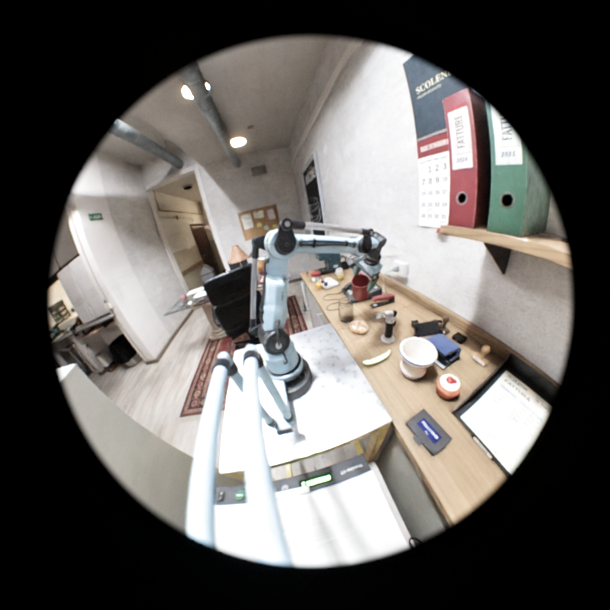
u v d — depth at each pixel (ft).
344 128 3.186
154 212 8.355
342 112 2.949
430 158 1.681
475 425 0.955
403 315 2.579
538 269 0.908
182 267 11.356
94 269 4.192
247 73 2.566
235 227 10.259
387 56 1.184
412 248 2.689
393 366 1.797
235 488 0.954
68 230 3.817
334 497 0.785
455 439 0.954
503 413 0.912
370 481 0.835
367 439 2.484
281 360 1.394
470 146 0.682
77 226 3.240
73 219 3.043
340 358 1.935
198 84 2.023
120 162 4.949
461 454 0.835
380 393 1.548
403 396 1.454
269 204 10.167
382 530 0.535
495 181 0.644
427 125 1.457
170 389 5.241
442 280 2.240
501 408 0.957
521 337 1.176
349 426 1.236
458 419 1.071
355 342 2.276
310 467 2.895
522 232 0.609
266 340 1.287
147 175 7.066
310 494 0.823
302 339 2.367
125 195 5.739
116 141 3.580
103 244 4.533
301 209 10.448
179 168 7.598
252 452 0.290
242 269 4.487
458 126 0.676
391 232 3.108
